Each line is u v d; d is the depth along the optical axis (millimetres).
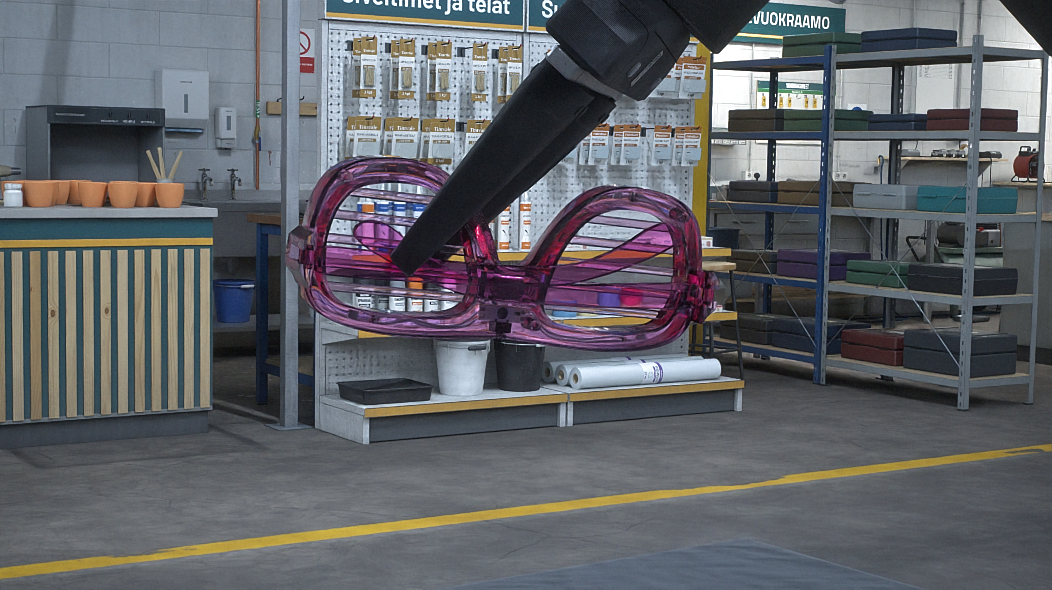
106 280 6589
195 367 6832
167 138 9647
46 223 6447
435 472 6131
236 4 9809
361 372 7124
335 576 4597
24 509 5379
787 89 12174
